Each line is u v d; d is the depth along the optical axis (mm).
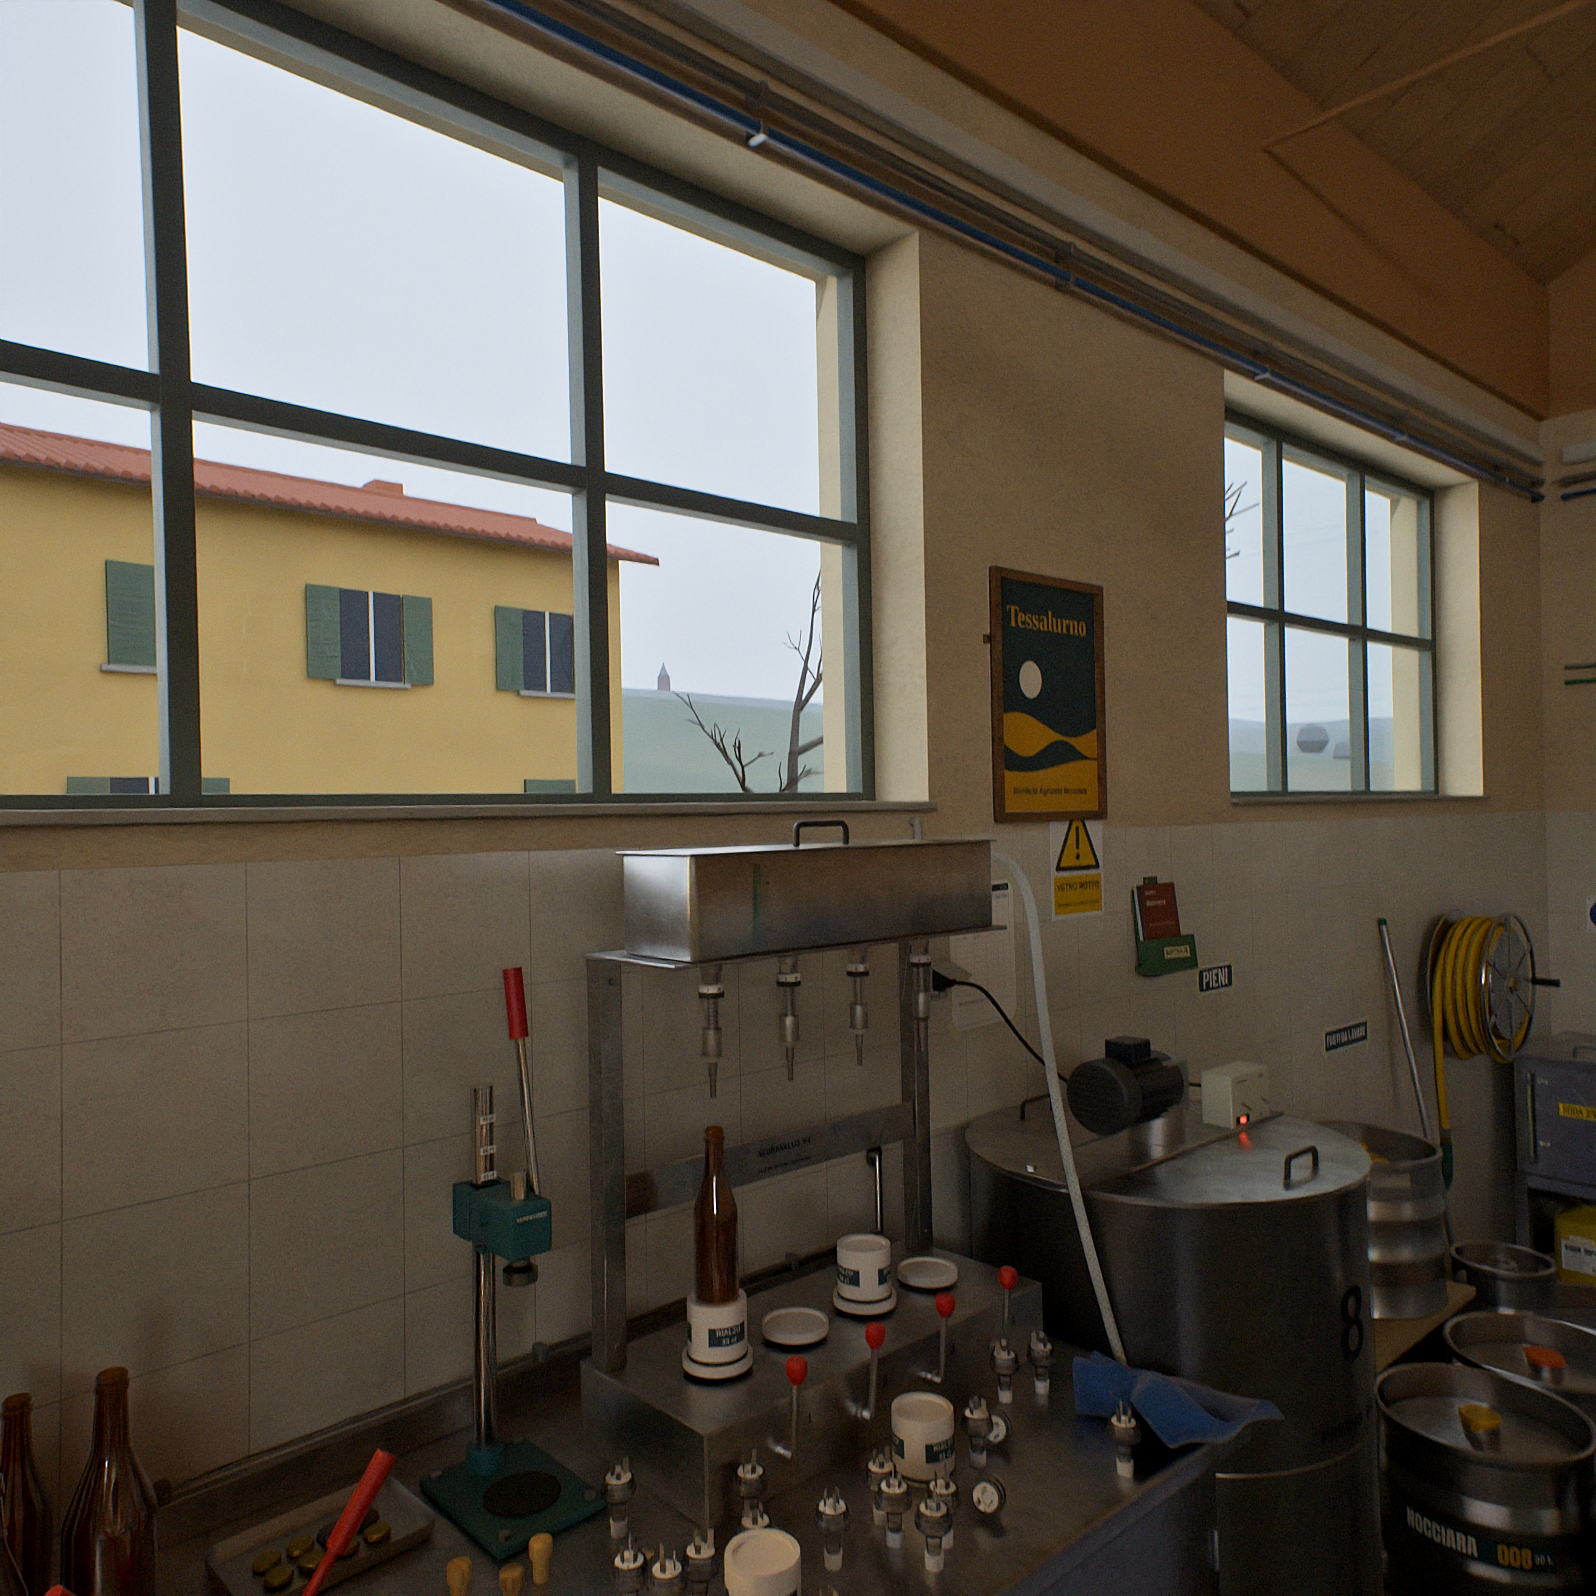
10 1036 1366
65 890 1403
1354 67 3460
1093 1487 1524
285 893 1564
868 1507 1487
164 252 1622
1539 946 4774
